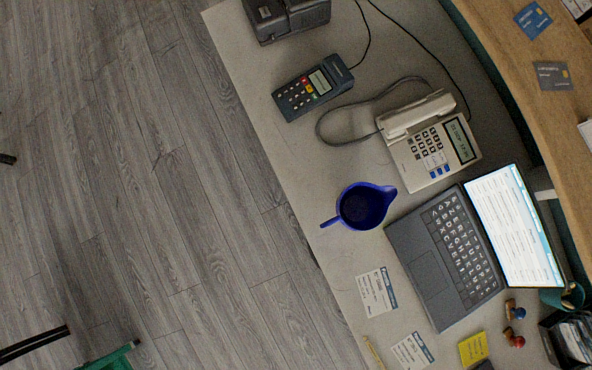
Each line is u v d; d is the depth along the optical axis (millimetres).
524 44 472
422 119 723
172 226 1554
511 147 753
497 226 656
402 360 713
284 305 1468
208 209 1550
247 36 845
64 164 1650
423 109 722
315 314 1452
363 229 655
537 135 461
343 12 833
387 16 818
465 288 706
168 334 1491
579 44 463
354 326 735
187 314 1497
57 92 1717
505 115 764
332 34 827
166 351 1480
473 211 722
